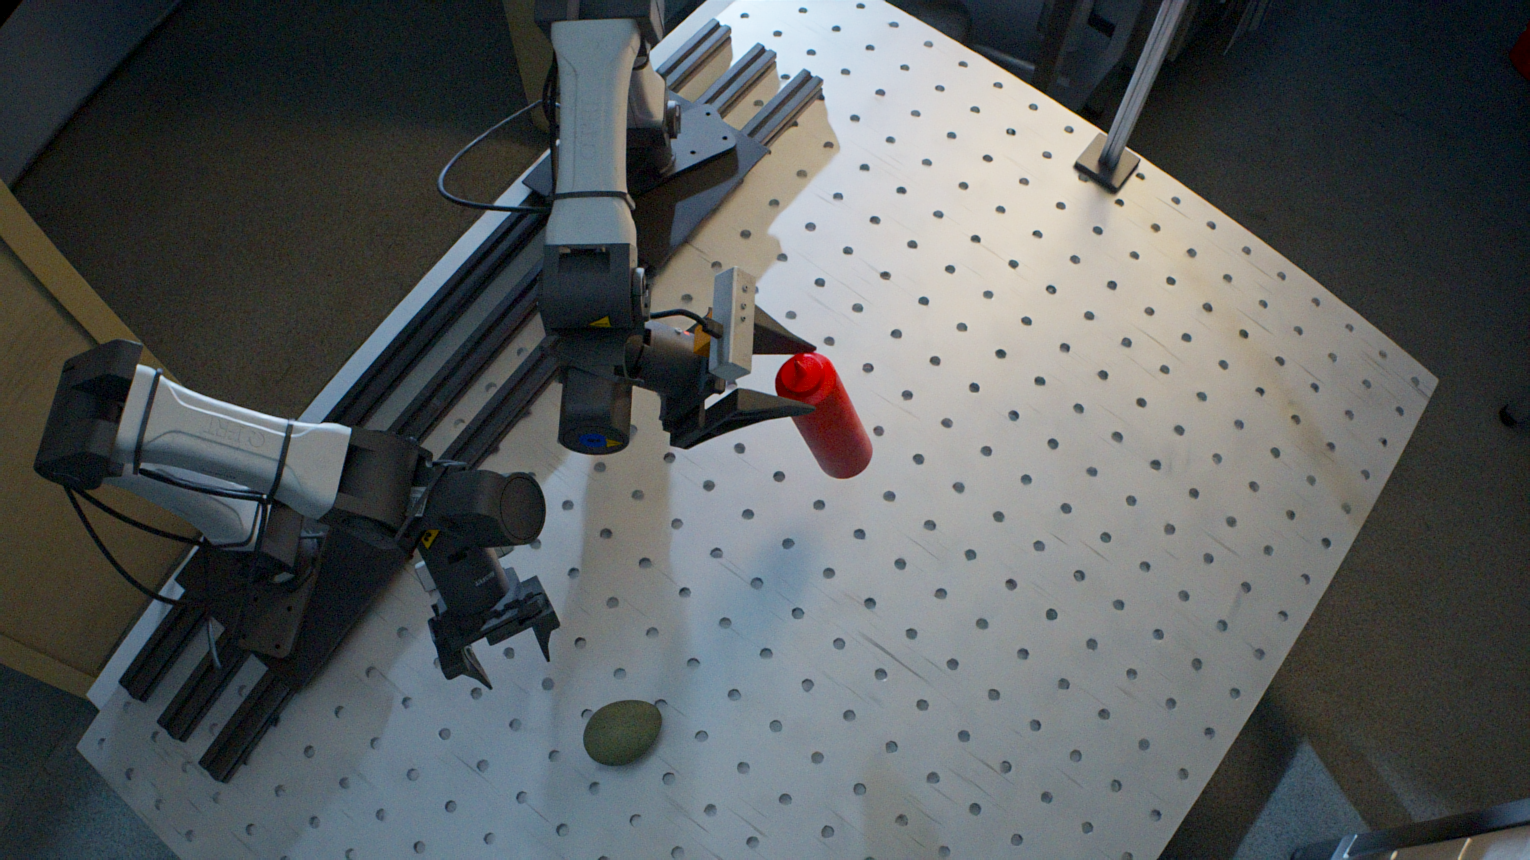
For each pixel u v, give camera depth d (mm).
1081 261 1346
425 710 1220
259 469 865
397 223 2239
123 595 1873
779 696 1231
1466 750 2057
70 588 1718
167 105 2313
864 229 1348
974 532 1272
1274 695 2073
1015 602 1257
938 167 1369
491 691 1226
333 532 1221
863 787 1225
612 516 1268
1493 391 2220
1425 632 2104
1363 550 2135
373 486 913
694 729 1222
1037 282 1338
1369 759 2051
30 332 1308
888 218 1351
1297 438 1306
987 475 1286
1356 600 2114
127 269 2217
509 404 1261
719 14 1418
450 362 1270
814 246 1341
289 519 1088
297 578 1188
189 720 1186
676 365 1022
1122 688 1240
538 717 1222
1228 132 2330
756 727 1224
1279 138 2333
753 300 987
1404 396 1323
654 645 1240
